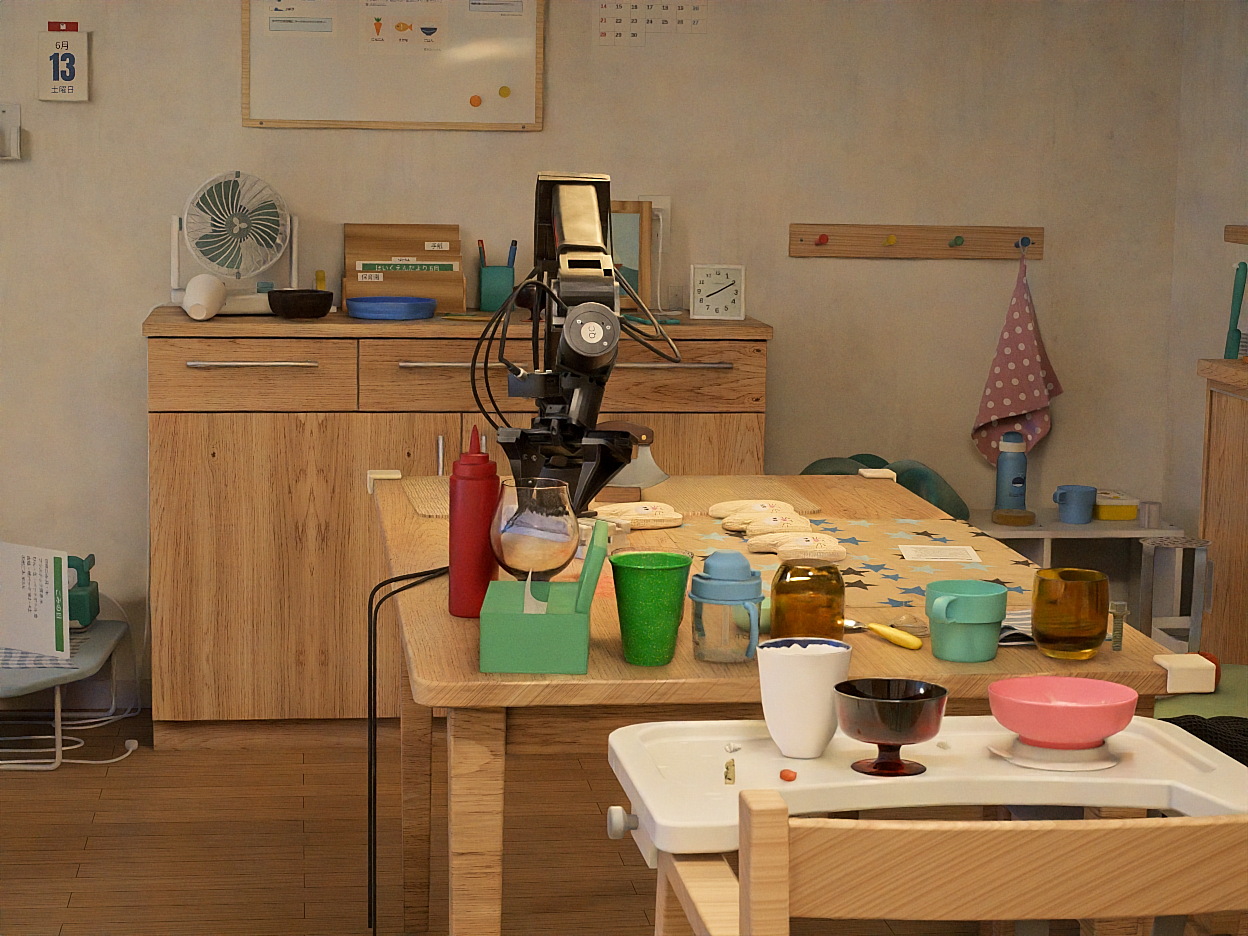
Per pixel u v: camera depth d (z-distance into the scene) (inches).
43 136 188.87
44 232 189.97
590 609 96.98
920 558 117.40
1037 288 201.64
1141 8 199.32
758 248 197.93
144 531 194.52
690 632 99.61
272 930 142.92
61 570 177.98
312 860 156.68
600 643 97.20
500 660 91.62
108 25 188.30
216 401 177.75
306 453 179.22
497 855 92.81
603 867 156.39
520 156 194.19
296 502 179.65
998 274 201.00
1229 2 190.03
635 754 75.82
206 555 179.32
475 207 194.30
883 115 197.71
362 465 179.92
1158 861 58.36
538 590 97.79
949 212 199.66
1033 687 80.21
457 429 180.49
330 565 180.70
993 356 201.99
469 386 180.13
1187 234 199.54
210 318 180.89
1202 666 93.65
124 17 188.37
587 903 149.07
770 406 200.02
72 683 195.18
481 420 180.63
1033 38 198.46
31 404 191.80
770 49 195.65
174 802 169.31
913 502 135.37
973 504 203.65
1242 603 160.96
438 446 178.94
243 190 191.60
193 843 159.80
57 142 189.09
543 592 97.80
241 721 183.52
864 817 168.77
